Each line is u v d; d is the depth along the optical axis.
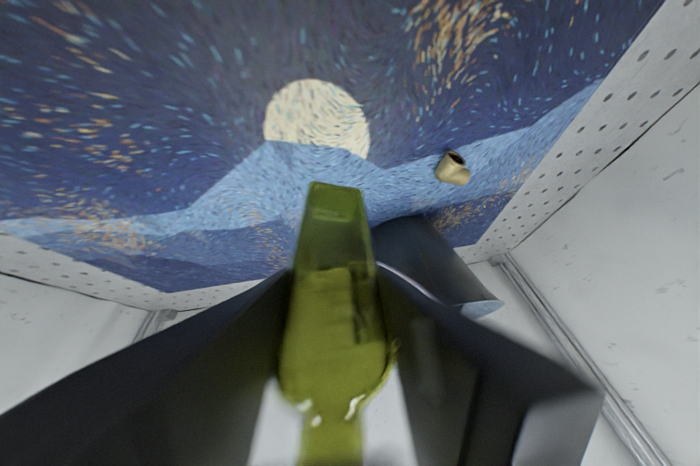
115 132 0.208
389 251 0.362
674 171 0.313
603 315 0.448
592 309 0.470
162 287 0.512
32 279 0.394
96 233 0.321
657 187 0.334
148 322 0.608
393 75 0.212
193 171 0.263
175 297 0.577
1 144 0.195
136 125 0.207
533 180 0.399
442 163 0.300
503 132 0.292
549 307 0.572
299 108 0.224
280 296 0.080
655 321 0.358
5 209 0.256
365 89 0.219
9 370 0.351
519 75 0.229
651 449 0.369
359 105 0.232
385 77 0.212
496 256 0.708
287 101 0.216
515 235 0.604
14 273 0.369
